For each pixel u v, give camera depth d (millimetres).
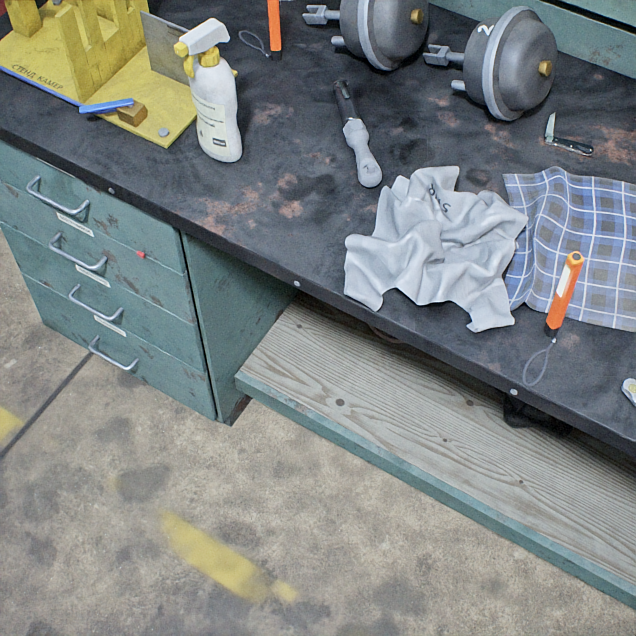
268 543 2157
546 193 1550
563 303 1348
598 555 1936
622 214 1555
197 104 1552
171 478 2251
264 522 2186
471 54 1603
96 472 2263
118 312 2040
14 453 2294
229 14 1861
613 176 1605
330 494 2223
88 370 2426
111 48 1708
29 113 1710
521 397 1399
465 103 1710
